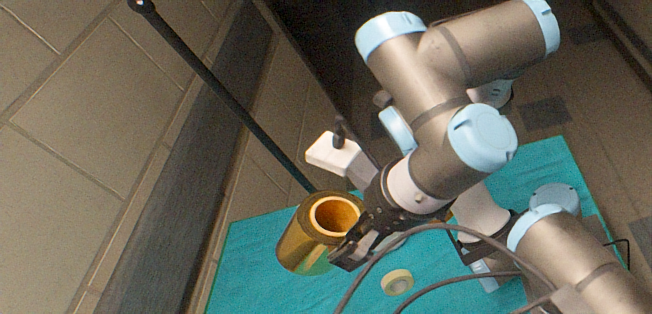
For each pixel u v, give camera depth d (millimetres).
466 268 859
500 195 994
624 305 322
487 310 796
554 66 2995
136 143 850
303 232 460
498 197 989
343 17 3229
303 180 890
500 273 445
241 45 1300
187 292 858
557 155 1087
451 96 363
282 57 1612
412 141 534
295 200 1376
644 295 337
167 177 871
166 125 945
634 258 1899
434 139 360
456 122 351
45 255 633
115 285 699
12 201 614
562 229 372
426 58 355
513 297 814
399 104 359
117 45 881
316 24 3191
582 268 344
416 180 389
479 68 385
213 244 971
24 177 638
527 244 370
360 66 3005
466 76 382
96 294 689
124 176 801
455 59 368
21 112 663
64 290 643
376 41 342
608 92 2776
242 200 1116
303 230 460
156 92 944
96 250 708
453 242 608
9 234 598
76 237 684
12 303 577
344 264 453
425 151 374
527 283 822
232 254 885
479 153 351
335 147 404
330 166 400
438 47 360
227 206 1056
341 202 503
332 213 523
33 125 674
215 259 962
